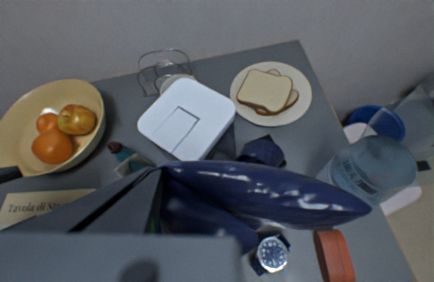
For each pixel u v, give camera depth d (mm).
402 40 715
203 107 290
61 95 544
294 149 471
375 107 1021
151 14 505
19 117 511
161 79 594
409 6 604
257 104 494
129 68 630
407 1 589
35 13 463
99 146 524
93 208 94
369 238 385
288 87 507
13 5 443
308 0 540
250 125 508
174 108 294
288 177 158
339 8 573
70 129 482
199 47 607
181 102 297
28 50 532
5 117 491
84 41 536
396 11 612
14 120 504
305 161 457
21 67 569
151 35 551
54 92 536
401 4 594
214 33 576
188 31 559
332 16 591
